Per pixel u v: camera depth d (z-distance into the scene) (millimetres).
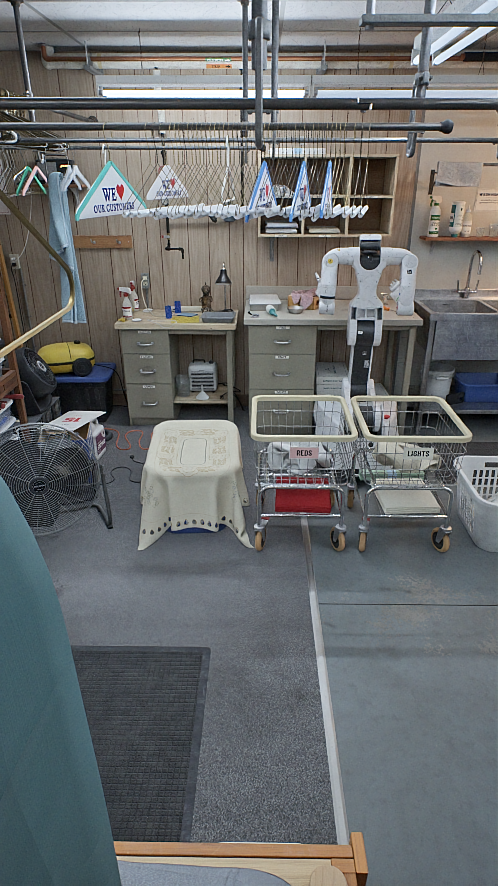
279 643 2308
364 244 3320
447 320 3797
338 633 2358
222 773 1804
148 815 1679
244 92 2760
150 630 2373
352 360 3585
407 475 3078
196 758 1848
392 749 1880
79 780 181
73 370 4171
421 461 2601
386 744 1897
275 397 3005
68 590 2603
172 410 4246
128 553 2859
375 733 1934
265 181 1554
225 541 2954
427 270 4233
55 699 161
